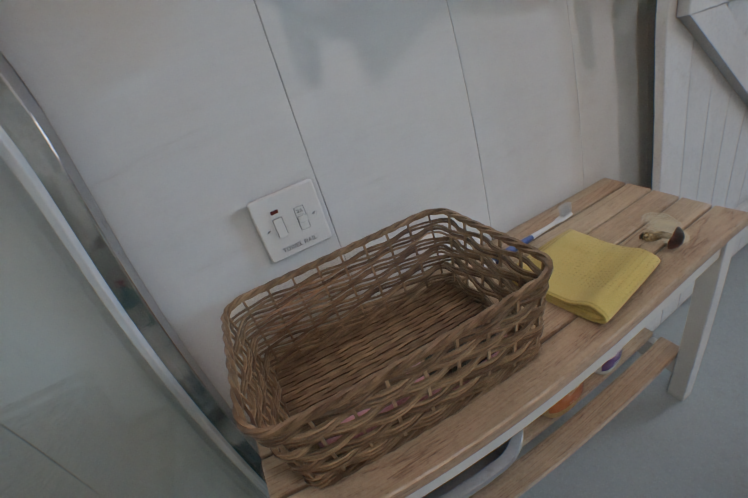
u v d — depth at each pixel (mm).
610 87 640
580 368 362
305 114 433
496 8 487
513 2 494
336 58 425
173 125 375
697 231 476
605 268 455
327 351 485
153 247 407
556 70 570
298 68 411
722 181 764
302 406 410
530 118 578
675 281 412
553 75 570
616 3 579
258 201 436
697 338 593
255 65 390
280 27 386
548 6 522
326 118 445
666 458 597
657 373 633
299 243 475
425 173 530
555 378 355
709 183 734
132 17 321
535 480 543
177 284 433
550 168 634
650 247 480
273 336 466
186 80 365
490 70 517
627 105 678
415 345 449
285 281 456
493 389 368
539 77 559
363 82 449
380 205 517
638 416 683
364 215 511
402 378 294
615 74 635
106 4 308
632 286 408
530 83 556
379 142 485
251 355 404
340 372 442
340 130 458
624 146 714
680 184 671
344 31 417
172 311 440
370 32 430
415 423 330
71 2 297
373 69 448
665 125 579
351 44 426
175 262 424
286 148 437
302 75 415
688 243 460
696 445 599
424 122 502
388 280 512
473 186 573
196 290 446
